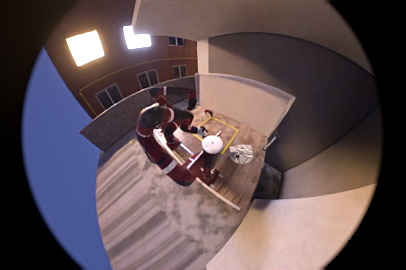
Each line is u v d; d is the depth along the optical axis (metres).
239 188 0.600
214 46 0.804
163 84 2.856
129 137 2.281
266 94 0.730
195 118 1.449
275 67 0.509
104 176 1.027
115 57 1.129
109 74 1.325
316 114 0.342
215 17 0.252
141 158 1.697
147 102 2.710
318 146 0.396
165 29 0.367
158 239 0.440
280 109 0.682
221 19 0.272
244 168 0.750
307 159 0.603
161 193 1.144
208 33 0.578
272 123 0.873
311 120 0.429
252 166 0.752
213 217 0.847
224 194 0.578
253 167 0.741
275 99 0.672
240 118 1.276
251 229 0.410
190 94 0.700
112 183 0.988
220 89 1.192
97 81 1.035
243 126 1.259
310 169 0.461
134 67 2.119
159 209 0.894
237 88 0.981
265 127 0.999
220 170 0.765
